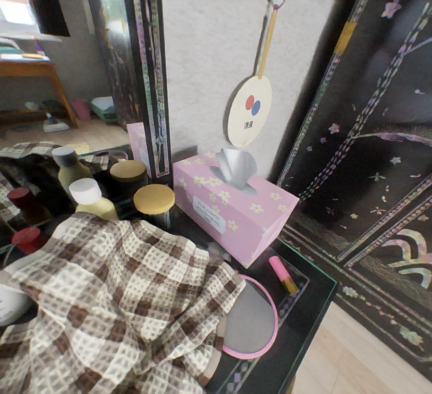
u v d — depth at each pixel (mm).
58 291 157
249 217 273
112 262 208
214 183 331
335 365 787
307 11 480
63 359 169
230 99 468
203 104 419
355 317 927
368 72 526
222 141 541
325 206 777
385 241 662
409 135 515
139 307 226
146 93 273
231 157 305
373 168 604
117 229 217
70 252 175
